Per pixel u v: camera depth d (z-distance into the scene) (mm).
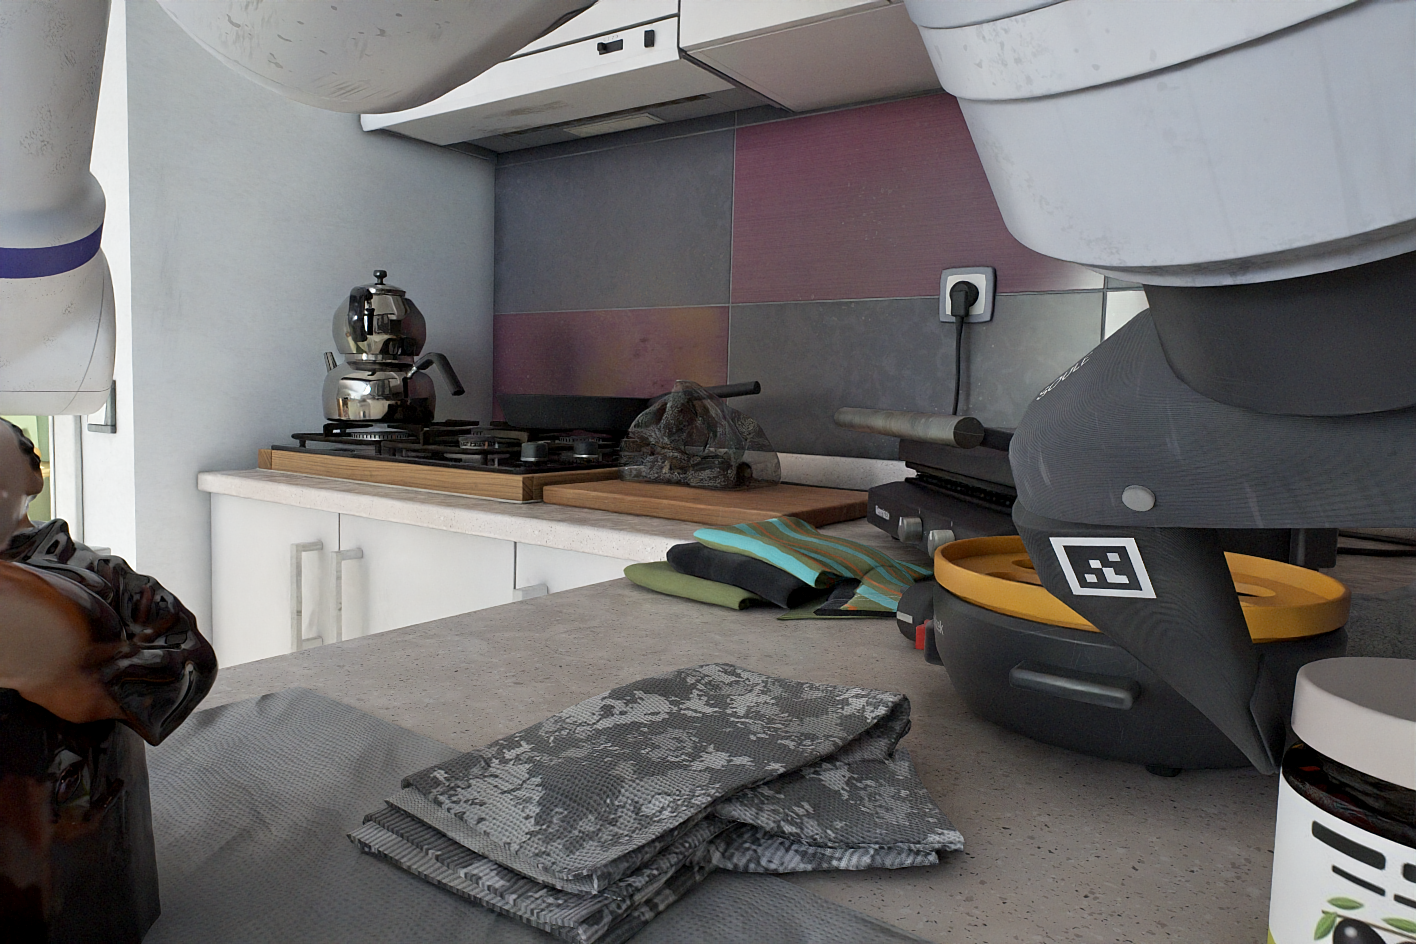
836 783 313
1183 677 215
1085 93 108
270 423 1553
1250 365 137
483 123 1625
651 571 673
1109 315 1250
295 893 258
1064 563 207
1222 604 202
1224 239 109
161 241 1393
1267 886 281
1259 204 104
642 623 580
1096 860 294
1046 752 384
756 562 640
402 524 1199
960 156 1356
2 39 588
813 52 1243
